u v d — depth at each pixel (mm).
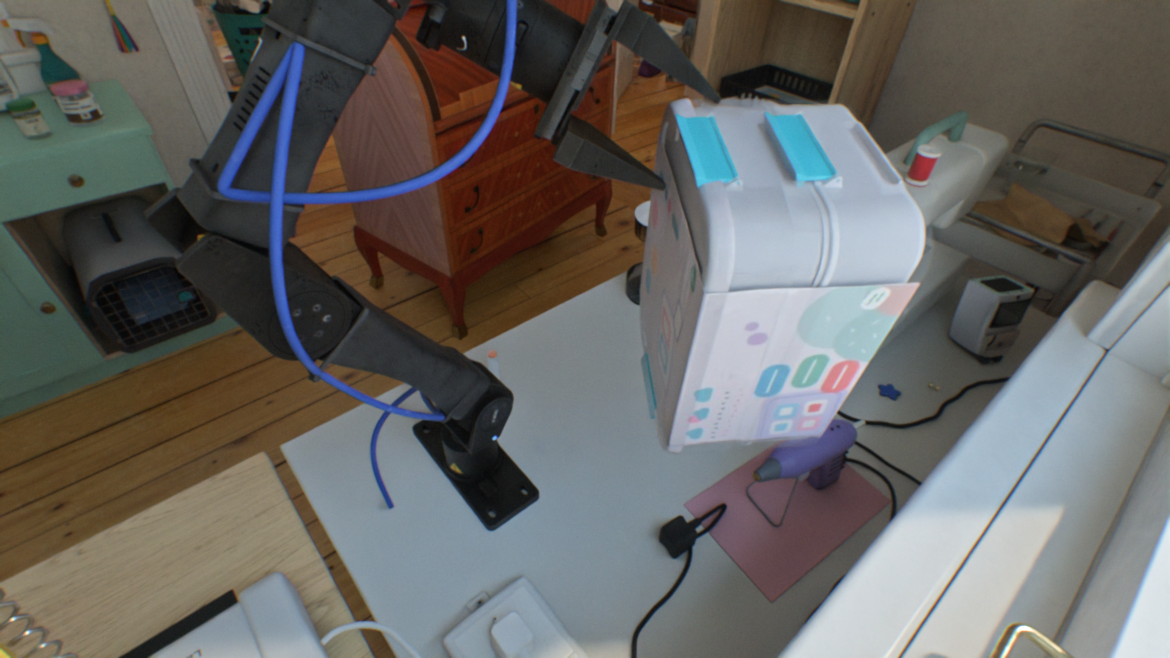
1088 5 1262
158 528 658
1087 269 940
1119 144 1202
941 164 767
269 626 521
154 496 1503
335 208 2608
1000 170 1345
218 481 706
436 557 629
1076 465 458
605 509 680
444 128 1524
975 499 432
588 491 697
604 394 816
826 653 347
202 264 340
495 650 536
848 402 822
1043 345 569
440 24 397
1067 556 400
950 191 765
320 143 359
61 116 1552
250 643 511
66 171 1456
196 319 1903
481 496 675
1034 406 505
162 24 1778
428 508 673
